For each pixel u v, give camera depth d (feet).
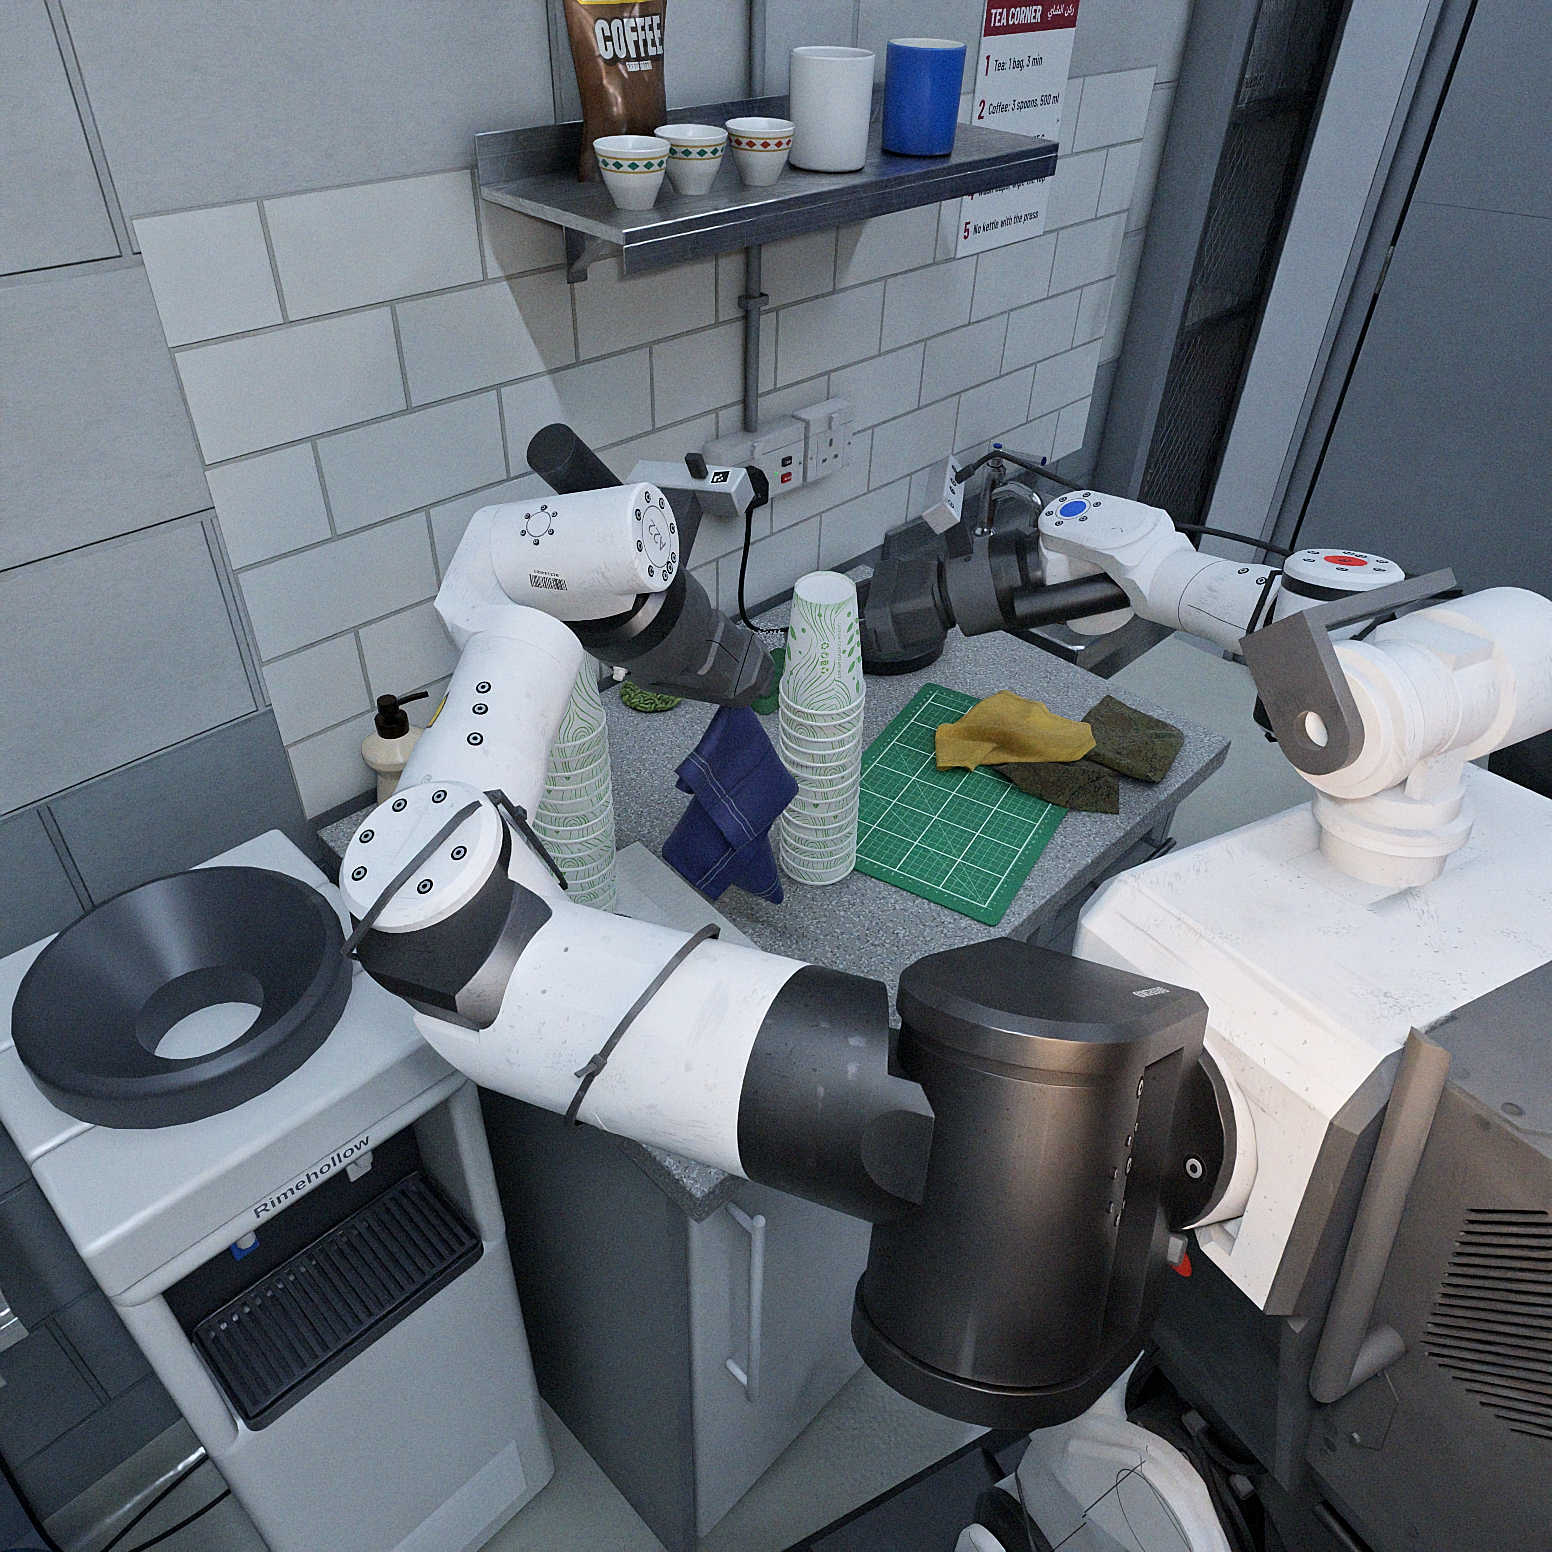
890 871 3.972
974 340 5.643
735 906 3.830
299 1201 3.593
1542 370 8.212
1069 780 4.288
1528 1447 1.355
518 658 2.086
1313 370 9.053
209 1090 2.862
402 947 1.658
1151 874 1.697
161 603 3.359
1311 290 8.816
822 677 3.356
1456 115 7.658
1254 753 9.559
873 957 3.673
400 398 3.604
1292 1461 1.728
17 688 3.179
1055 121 5.309
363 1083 3.031
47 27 2.586
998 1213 1.310
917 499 5.912
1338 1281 1.381
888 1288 1.397
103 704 3.371
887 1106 1.368
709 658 2.714
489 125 3.416
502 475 4.010
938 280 5.236
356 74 3.091
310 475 3.506
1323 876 1.674
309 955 3.210
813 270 4.641
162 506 3.237
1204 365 11.053
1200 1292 1.745
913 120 3.840
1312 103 9.374
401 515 3.795
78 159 2.737
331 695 3.915
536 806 2.045
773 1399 4.666
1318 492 9.326
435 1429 4.125
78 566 3.149
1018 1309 1.318
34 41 2.581
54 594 3.138
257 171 3.025
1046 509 3.396
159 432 3.143
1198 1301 1.766
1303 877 1.674
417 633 4.054
